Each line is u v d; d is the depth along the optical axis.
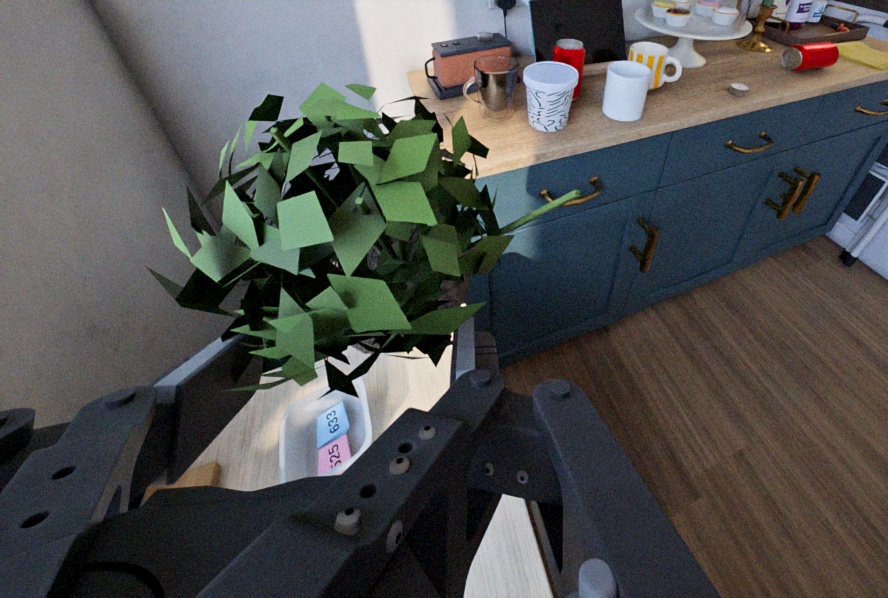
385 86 0.940
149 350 0.642
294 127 0.098
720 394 1.070
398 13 0.866
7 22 0.504
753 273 1.408
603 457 0.070
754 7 1.282
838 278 1.394
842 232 1.505
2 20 0.498
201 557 0.052
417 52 0.928
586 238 0.865
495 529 0.341
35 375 0.452
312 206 0.088
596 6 0.927
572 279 0.930
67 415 0.481
